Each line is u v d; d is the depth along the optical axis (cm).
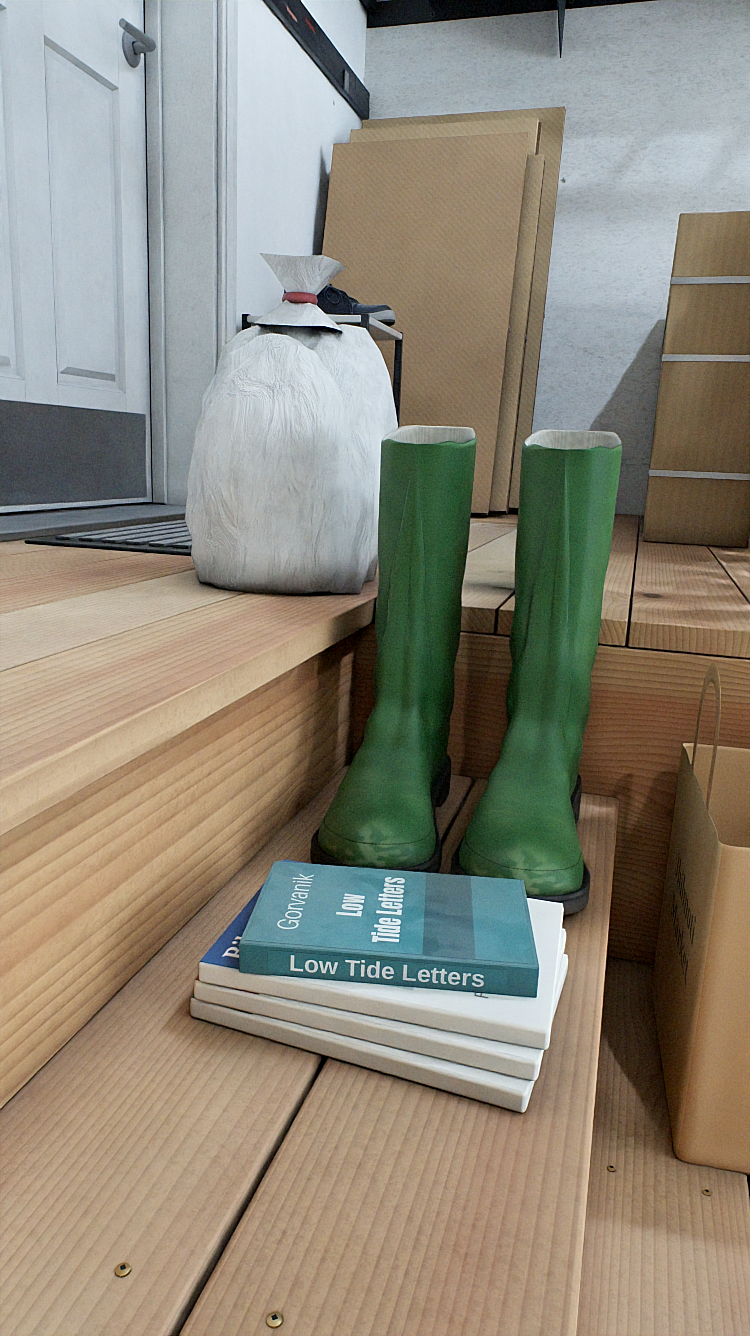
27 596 90.3
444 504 80.1
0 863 44.7
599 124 260.2
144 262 198.9
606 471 76.1
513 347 237.2
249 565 97.0
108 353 190.0
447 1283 38.3
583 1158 45.5
